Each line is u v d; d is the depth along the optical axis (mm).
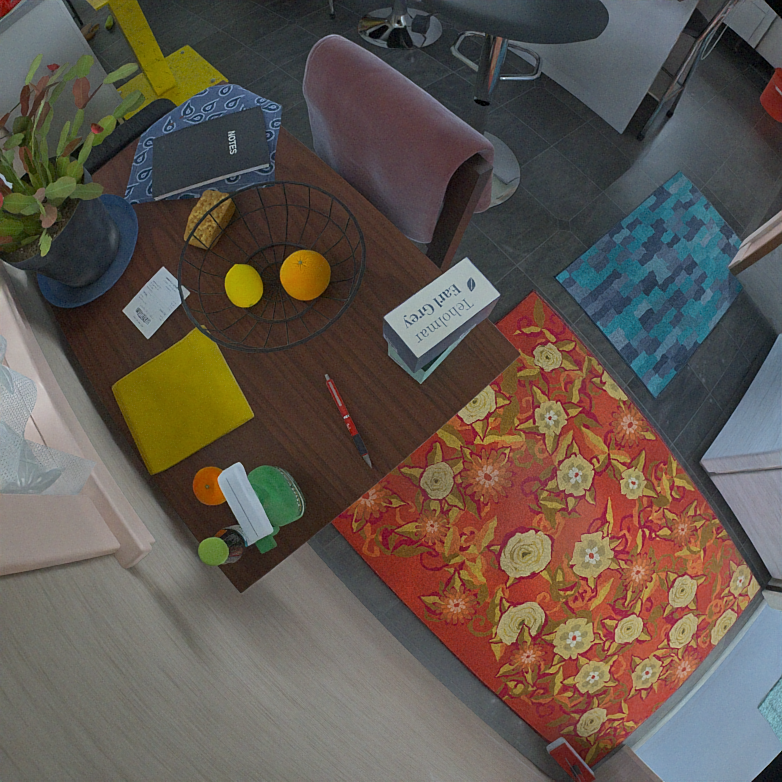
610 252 1523
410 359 584
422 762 653
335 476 681
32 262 580
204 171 775
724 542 1307
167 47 1824
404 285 734
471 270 571
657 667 1232
